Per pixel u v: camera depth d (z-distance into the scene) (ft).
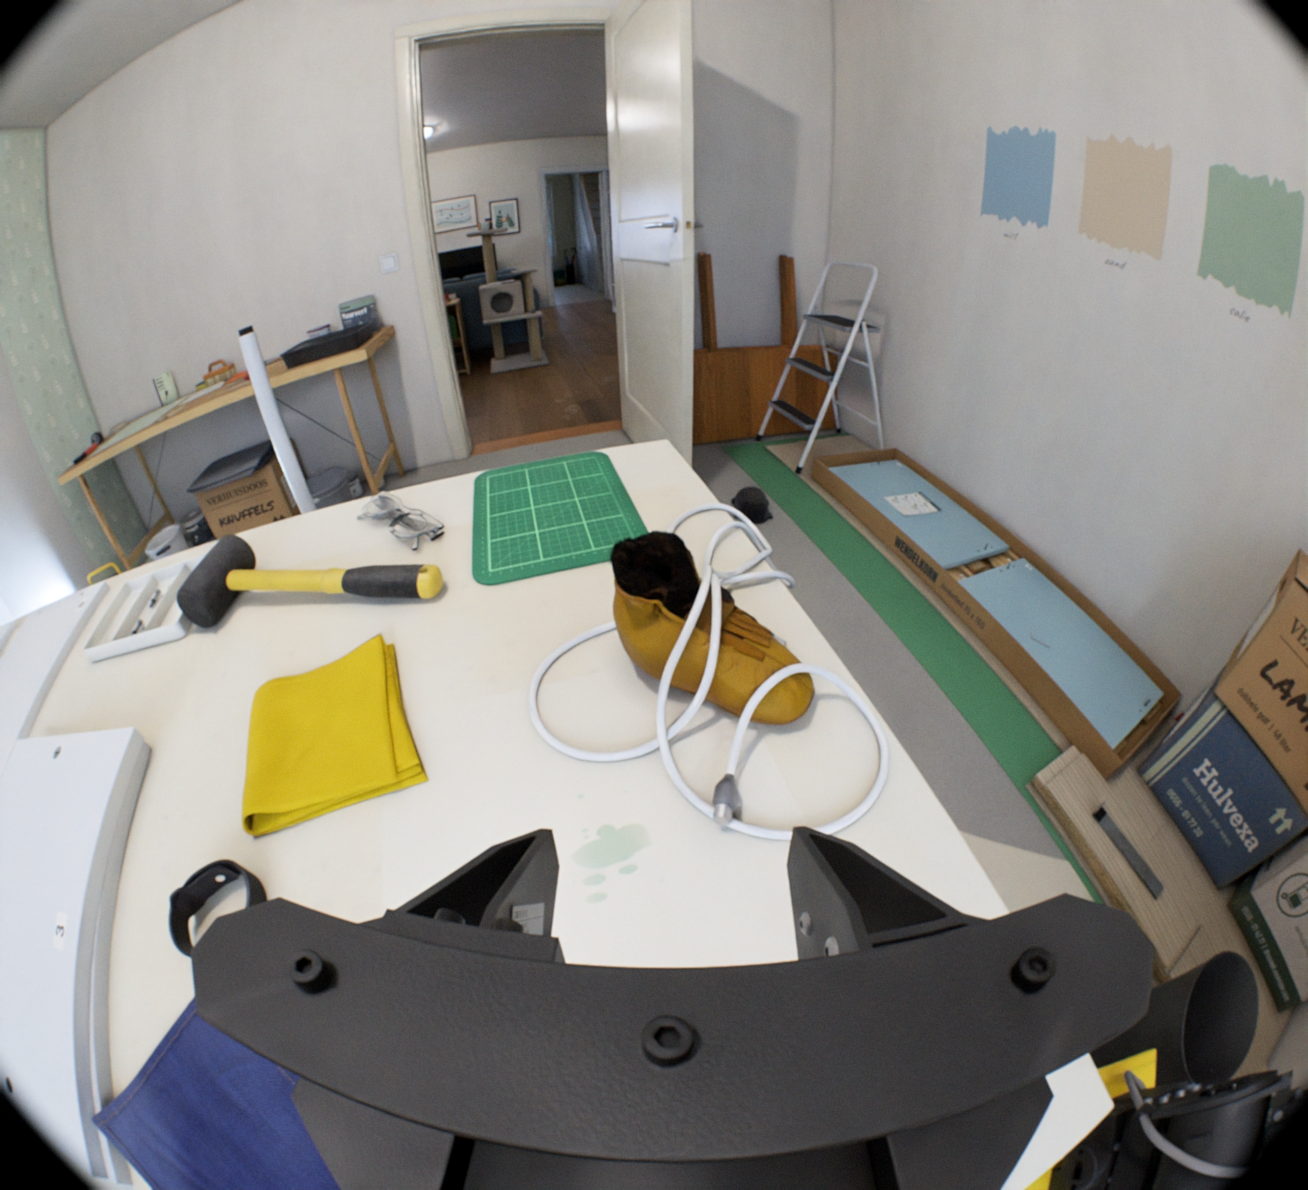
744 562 1.446
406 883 0.719
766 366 7.547
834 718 1.009
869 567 5.269
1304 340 1.157
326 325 5.336
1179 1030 0.715
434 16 3.232
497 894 0.235
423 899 0.248
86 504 4.305
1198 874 1.915
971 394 5.430
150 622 1.160
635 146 4.610
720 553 1.483
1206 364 2.287
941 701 3.799
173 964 0.448
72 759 0.641
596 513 1.657
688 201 3.972
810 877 0.282
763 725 1.005
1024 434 4.781
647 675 1.122
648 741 0.983
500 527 1.607
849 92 5.023
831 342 8.054
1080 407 3.905
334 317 5.654
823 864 0.269
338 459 7.003
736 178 6.128
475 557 1.477
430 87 8.086
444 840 0.796
